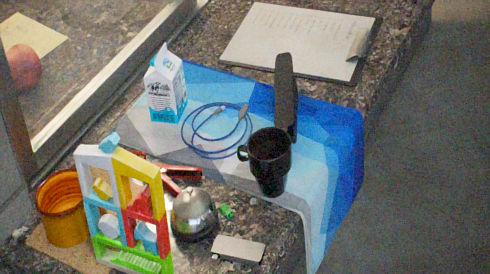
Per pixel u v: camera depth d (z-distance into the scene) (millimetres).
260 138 1241
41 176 1342
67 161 1375
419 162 2749
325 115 1375
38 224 1263
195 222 1171
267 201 1234
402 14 1592
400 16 1588
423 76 3122
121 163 1026
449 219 2529
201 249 1175
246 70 1514
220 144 1352
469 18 3392
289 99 1319
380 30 1559
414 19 1573
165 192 1281
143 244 1103
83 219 1195
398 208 2595
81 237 1204
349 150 1337
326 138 1327
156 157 1348
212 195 1261
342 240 2521
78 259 1185
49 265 1191
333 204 1317
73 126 1410
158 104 1399
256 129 1370
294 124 1314
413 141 2837
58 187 1248
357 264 2437
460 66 3140
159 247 1083
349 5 1645
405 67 3158
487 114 2896
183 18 1670
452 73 3112
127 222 1087
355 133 1351
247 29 1617
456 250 2428
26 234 1249
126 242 1113
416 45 3243
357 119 1360
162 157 1346
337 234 2543
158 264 1163
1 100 1221
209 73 1520
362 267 2426
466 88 3028
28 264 1198
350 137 1336
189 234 1181
